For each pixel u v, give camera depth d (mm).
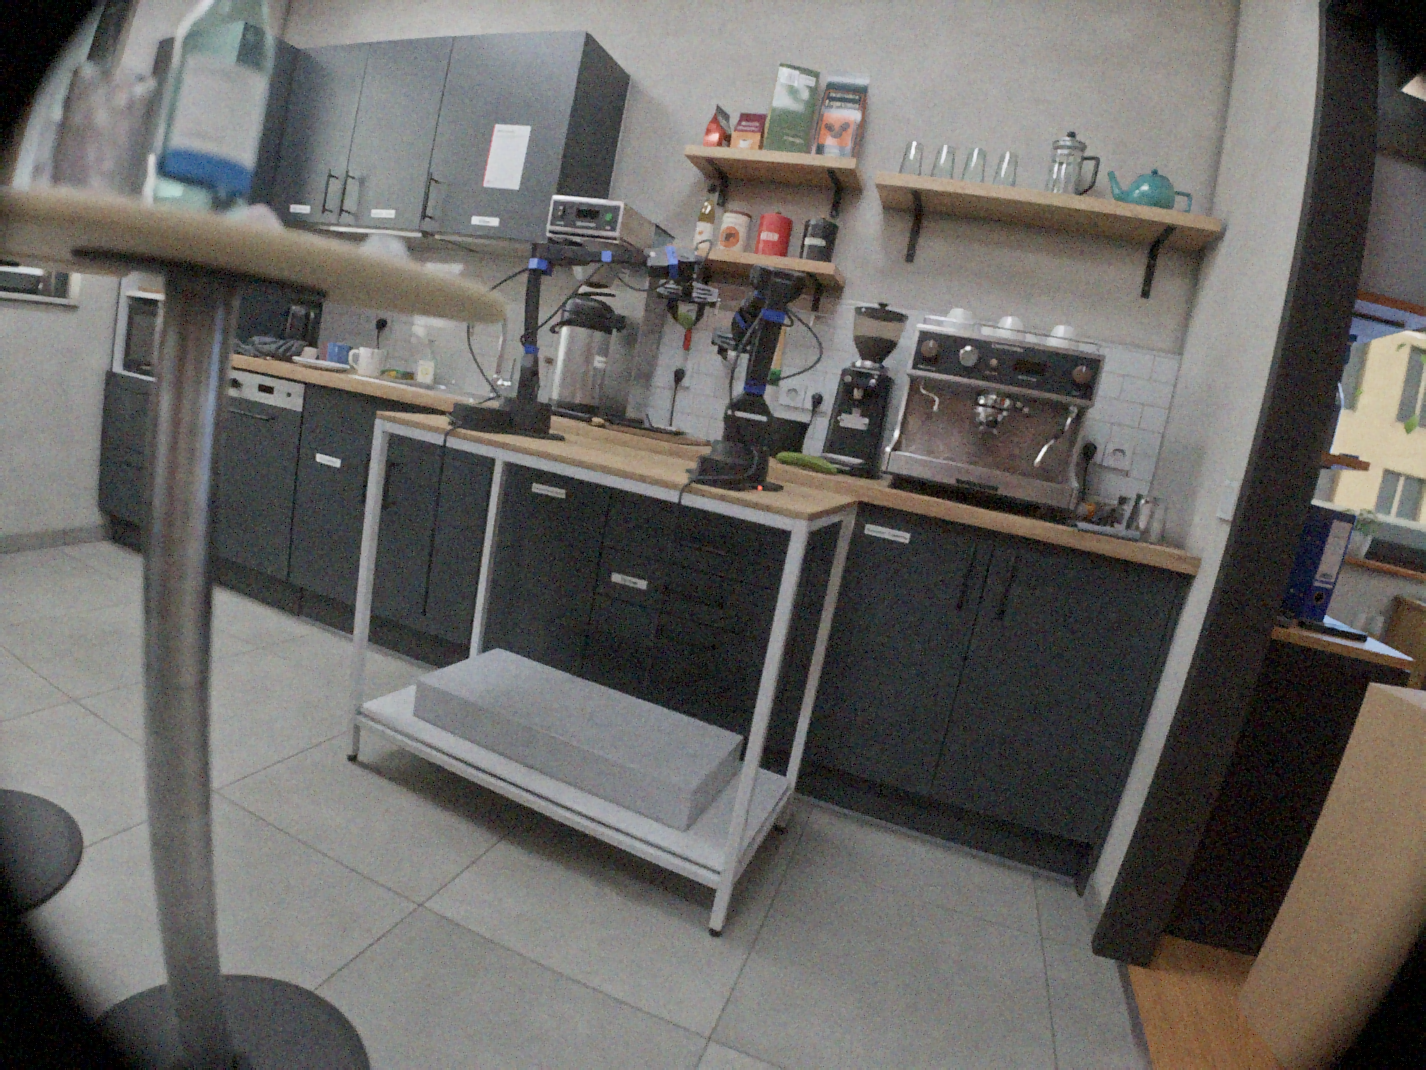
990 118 2122
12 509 2390
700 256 1795
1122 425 2086
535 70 2210
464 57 2288
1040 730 1696
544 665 1925
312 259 466
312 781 1587
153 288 2606
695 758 1579
